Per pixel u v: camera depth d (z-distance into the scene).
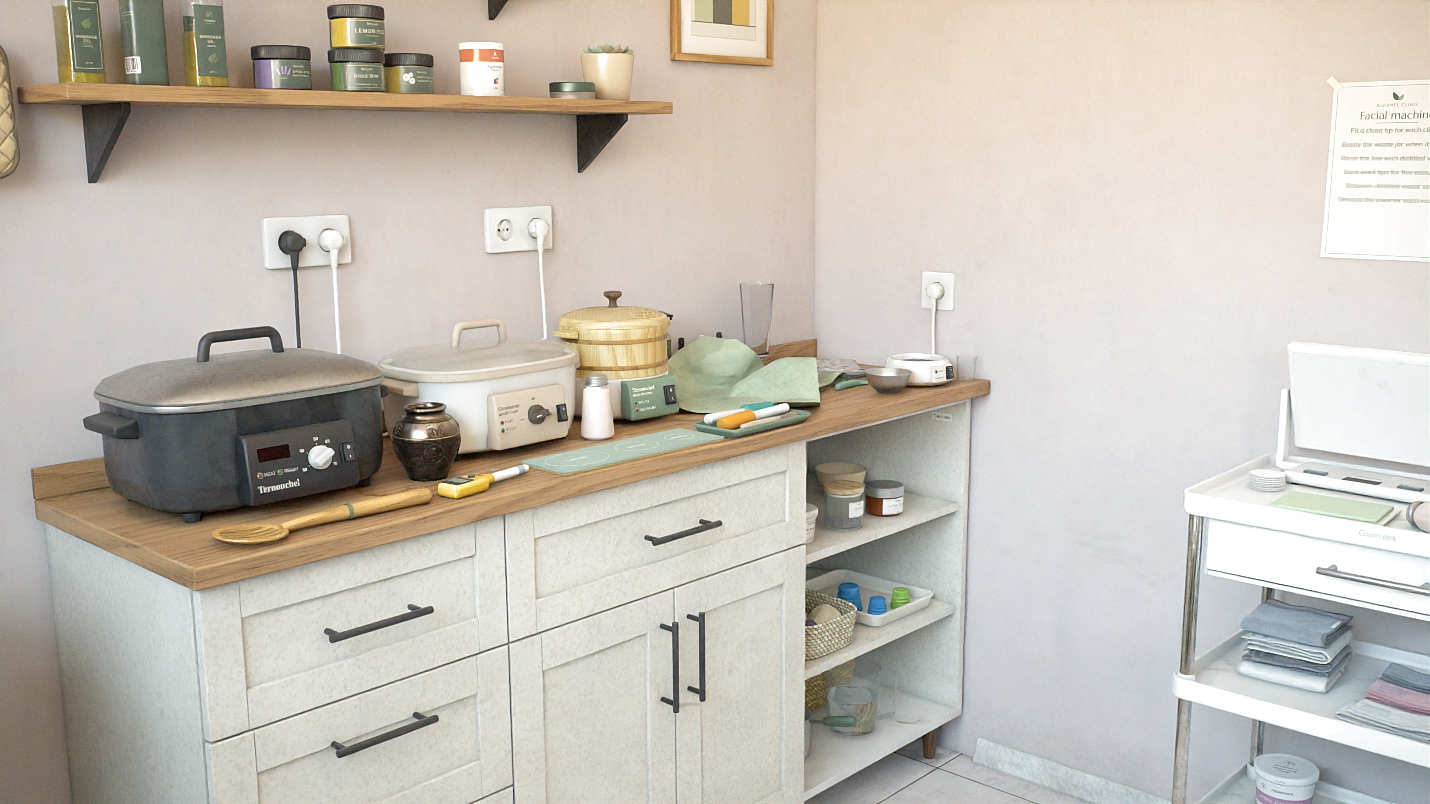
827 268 3.109
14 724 1.925
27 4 1.823
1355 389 2.228
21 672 1.924
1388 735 1.973
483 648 1.946
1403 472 2.262
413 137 2.294
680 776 2.298
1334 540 1.990
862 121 2.985
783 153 3.004
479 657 1.943
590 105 2.359
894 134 2.932
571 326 2.392
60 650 1.946
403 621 1.793
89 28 1.793
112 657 1.817
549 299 2.558
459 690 1.923
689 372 2.720
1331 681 2.208
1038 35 2.667
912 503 2.901
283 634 1.712
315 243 2.171
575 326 2.385
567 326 2.401
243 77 2.059
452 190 2.366
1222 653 2.345
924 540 2.986
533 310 2.533
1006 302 2.800
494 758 1.987
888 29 2.905
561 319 2.421
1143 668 2.701
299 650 1.732
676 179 2.768
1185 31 2.467
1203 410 2.542
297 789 1.754
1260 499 2.176
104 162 1.882
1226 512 2.094
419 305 2.344
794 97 3.008
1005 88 2.733
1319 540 2.026
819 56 3.041
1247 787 2.459
